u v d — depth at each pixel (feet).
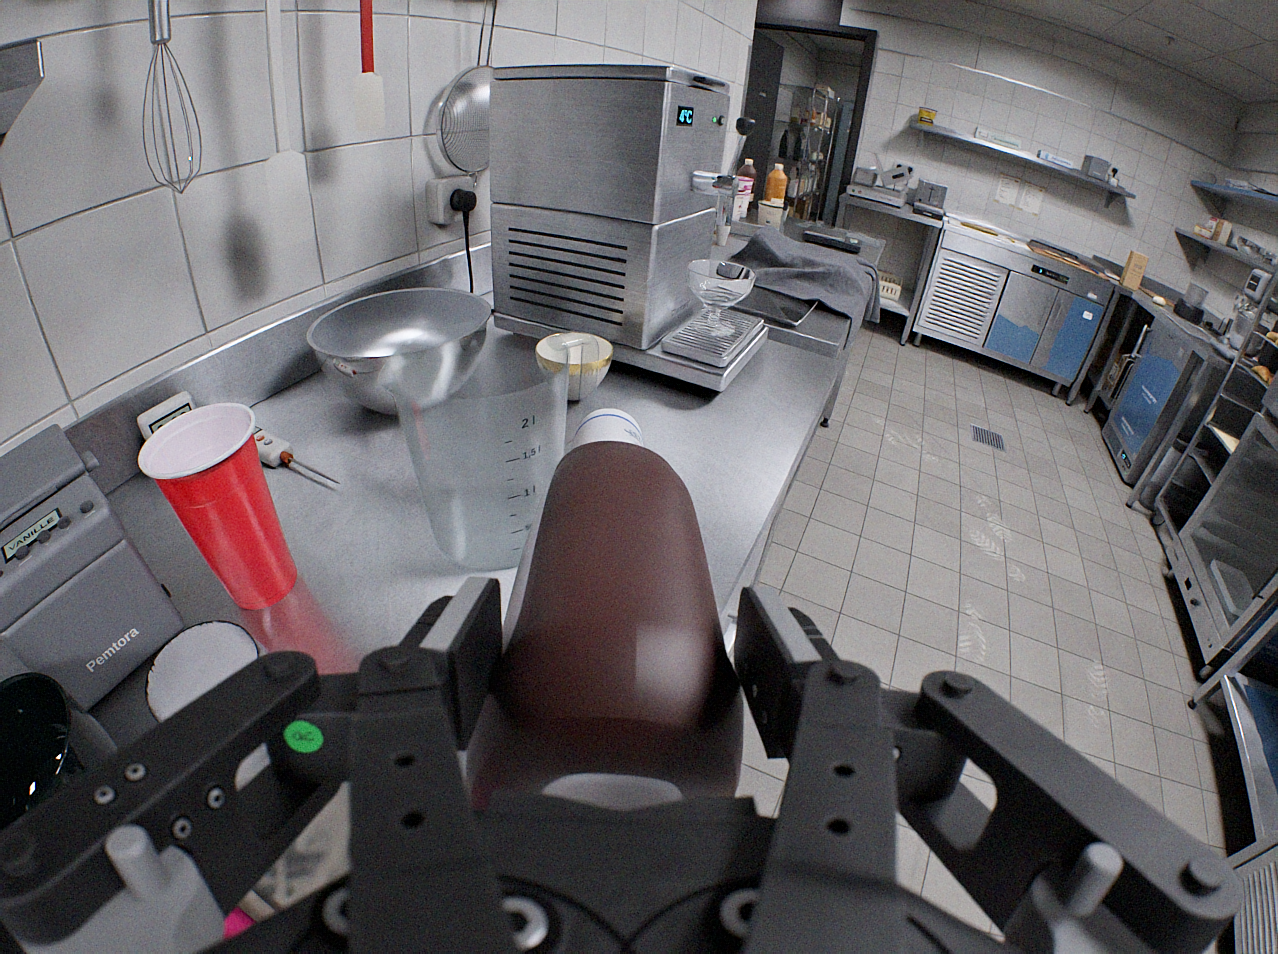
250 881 0.171
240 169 1.746
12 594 0.712
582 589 0.389
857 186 10.420
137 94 1.212
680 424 2.248
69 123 1.037
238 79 1.539
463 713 0.294
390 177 2.480
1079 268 8.611
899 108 10.403
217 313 1.919
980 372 10.824
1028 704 4.313
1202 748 3.623
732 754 0.344
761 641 0.343
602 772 0.317
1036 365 10.045
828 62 19.304
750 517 1.810
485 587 0.371
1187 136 7.188
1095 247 9.713
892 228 12.056
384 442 1.996
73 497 0.923
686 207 2.319
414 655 0.266
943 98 9.788
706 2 4.536
